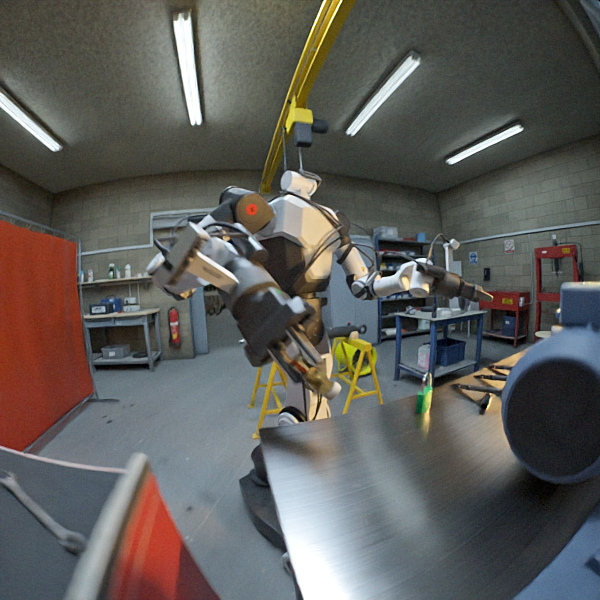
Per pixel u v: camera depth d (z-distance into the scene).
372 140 2.959
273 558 0.662
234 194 0.605
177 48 1.154
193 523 0.831
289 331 0.314
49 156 1.997
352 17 0.988
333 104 2.211
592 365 0.091
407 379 2.500
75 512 0.089
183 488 1.076
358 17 0.980
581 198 1.648
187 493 1.040
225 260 0.392
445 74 1.417
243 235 0.379
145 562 0.090
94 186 3.238
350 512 0.184
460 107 1.857
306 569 0.122
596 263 1.607
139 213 3.497
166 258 0.288
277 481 0.241
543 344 0.152
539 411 0.138
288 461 0.279
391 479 0.222
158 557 0.109
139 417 1.853
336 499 0.205
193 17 0.907
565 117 1.130
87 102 1.442
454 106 1.873
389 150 3.200
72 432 1.400
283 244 0.682
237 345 4.752
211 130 2.592
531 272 2.831
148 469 0.158
